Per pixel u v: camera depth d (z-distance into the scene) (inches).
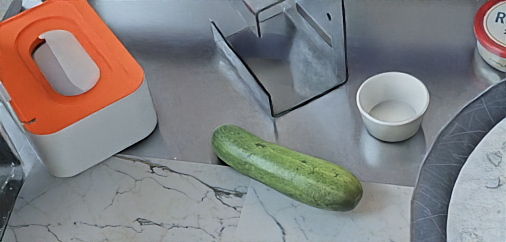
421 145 34.21
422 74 36.69
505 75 36.10
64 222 33.77
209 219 33.04
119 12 41.67
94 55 36.05
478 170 25.64
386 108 35.48
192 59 38.95
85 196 34.49
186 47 39.51
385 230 31.78
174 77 38.34
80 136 33.84
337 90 36.67
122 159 35.53
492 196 24.93
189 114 36.78
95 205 34.14
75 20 37.36
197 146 35.56
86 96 34.51
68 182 35.07
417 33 38.33
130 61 35.07
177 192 34.07
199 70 38.44
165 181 34.51
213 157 35.08
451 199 25.18
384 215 32.21
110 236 33.08
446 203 25.40
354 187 31.47
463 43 37.59
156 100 37.55
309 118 35.83
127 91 33.96
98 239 33.05
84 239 33.13
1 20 40.15
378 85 35.19
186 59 39.00
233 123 36.15
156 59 39.23
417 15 39.08
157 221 33.27
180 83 38.05
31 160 36.14
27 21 37.69
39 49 37.34
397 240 31.44
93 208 34.05
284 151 32.63
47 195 34.76
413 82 34.70
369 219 32.18
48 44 33.83
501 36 35.75
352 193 31.39
